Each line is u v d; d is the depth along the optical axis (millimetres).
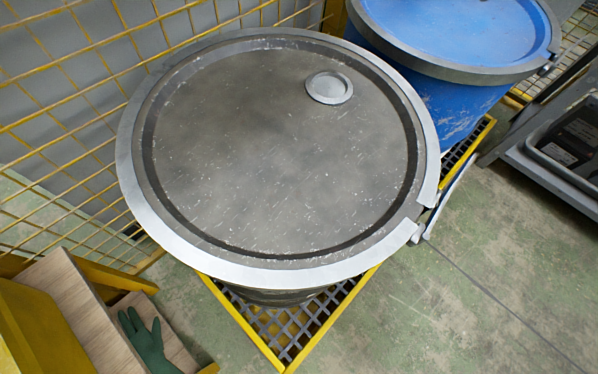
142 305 760
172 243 251
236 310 757
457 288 957
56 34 421
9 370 247
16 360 254
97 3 432
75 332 435
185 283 899
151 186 278
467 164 322
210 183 296
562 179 1052
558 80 1149
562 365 869
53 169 561
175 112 338
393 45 414
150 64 563
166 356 710
